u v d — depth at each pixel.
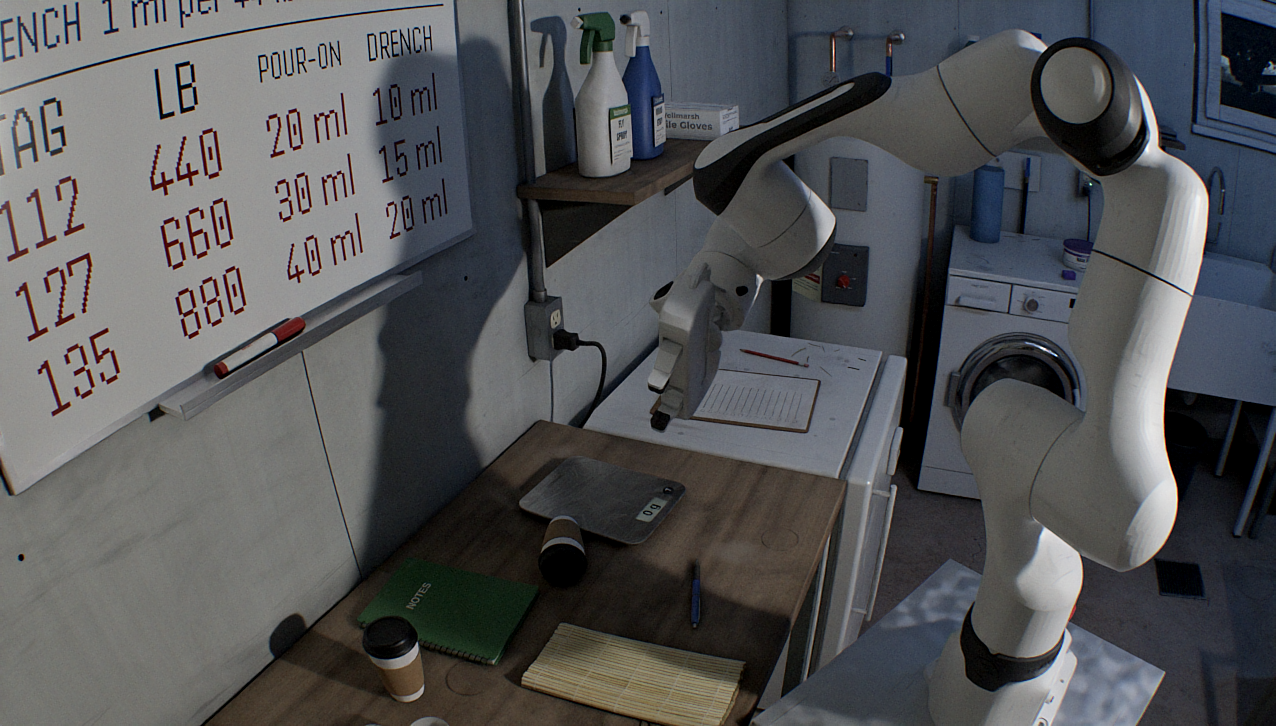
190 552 0.776
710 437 1.479
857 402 1.564
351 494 1.032
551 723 0.819
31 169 0.527
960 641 0.725
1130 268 0.530
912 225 2.482
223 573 0.824
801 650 1.363
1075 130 0.527
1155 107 2.209
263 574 0.887
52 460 0.586
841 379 1.661
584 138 1.281
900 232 2.462
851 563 1.394
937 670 0.781
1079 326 0.577
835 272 2.517
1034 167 2.535
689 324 0.778
